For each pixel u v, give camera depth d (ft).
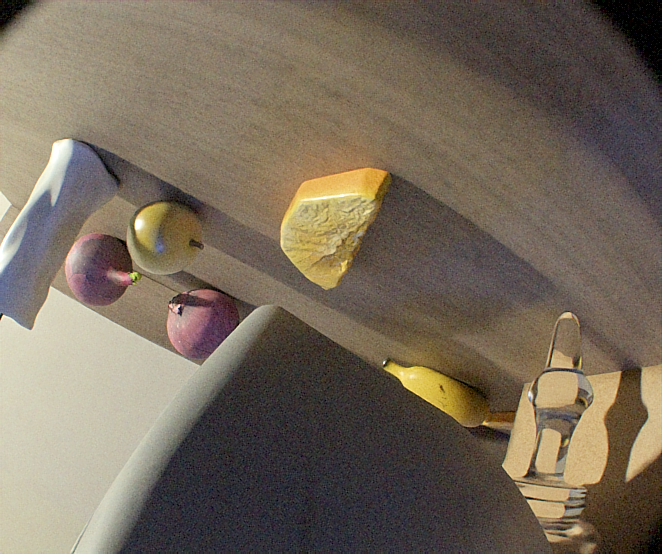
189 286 1.253
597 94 0.189
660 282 0.319
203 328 1.018
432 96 0.280
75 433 1.205
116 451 1.246
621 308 0.411
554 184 0.302
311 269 0.621
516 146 0.287
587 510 0.489
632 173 0.230
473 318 0.658
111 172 0.642
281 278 0.849
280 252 0.720
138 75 0.362
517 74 0.218
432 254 0.524
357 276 0.691
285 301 0.996
